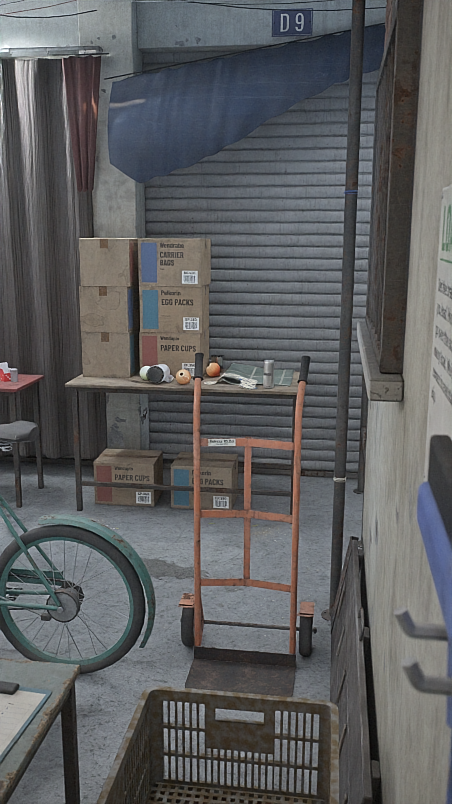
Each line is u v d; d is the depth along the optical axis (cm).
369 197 472.4
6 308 493.6
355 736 193.3
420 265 129.3
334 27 442.3
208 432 520.0
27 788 227.6
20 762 125.8
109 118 440.7
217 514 284.6
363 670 213.5
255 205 482.3
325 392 502.1
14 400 441.0
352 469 510.9
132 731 150.6
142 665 291.9
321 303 490.1
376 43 421.6
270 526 428.9
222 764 238.2
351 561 289.3
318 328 495.0
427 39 131.1
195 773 234.2
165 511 450.8
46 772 234.3
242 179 480.0
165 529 423.9
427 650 103.2
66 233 475.1
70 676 150.0
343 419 308.5
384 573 184.8
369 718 222.3
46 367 492.7
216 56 437.3
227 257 493.4
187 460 460.0
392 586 161.2
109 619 326.1
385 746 164.2
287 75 426.9
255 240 487.1
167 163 437.5
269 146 473.6
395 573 155.3
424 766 102.0
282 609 335.4
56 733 252.4
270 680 281.8
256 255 489.3
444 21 109.2
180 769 235.9
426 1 135.0
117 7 447.5
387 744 159.5
